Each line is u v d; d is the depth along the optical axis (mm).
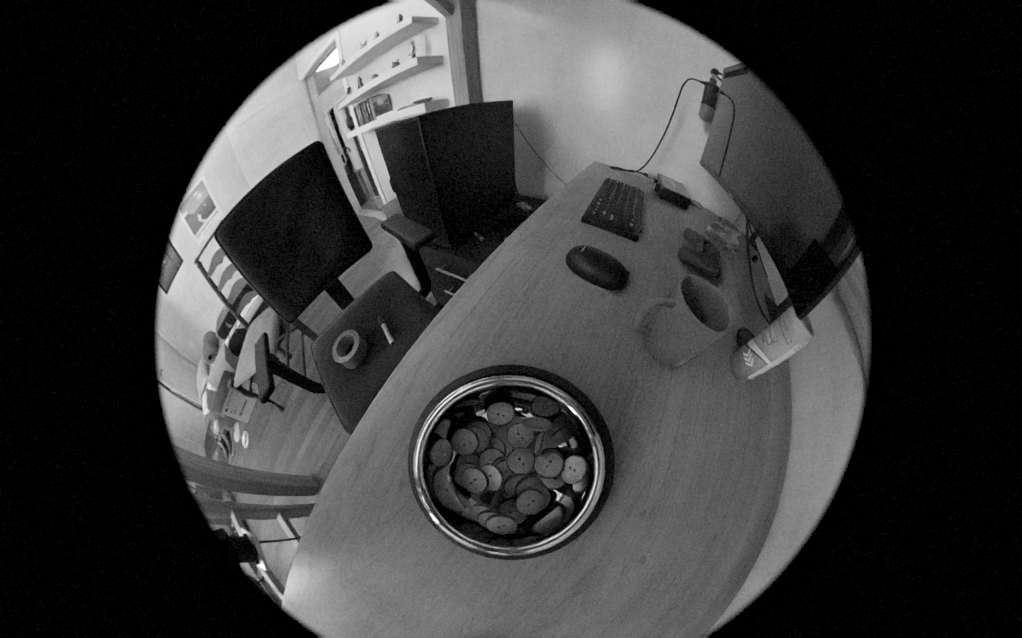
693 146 412
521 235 377
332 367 548
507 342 272
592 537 158
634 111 432
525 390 203
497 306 299
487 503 177
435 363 261
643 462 194
